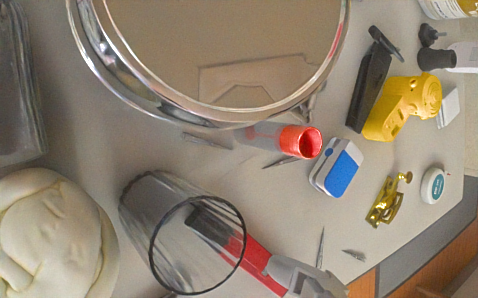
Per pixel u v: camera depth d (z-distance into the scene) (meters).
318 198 0.392
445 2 0.413
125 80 0.183
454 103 0.507
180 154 0.300
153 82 0.179
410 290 2.170
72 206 0.198
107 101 0.262
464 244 2.584
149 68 0.181
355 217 0.432
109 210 0.274
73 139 0.252
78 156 0.256
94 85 0.255
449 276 2.528
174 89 0.190
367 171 0.431
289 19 0.222
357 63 0.395
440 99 0.395
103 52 0.174
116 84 0.196
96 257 0.203
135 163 0.280
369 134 0.406
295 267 0.275
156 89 0.181
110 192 0.273
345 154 0.360
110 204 0.274
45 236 0.178
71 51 0.242
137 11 0.172
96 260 0.202
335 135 0.392
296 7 0.223
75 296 0.188
